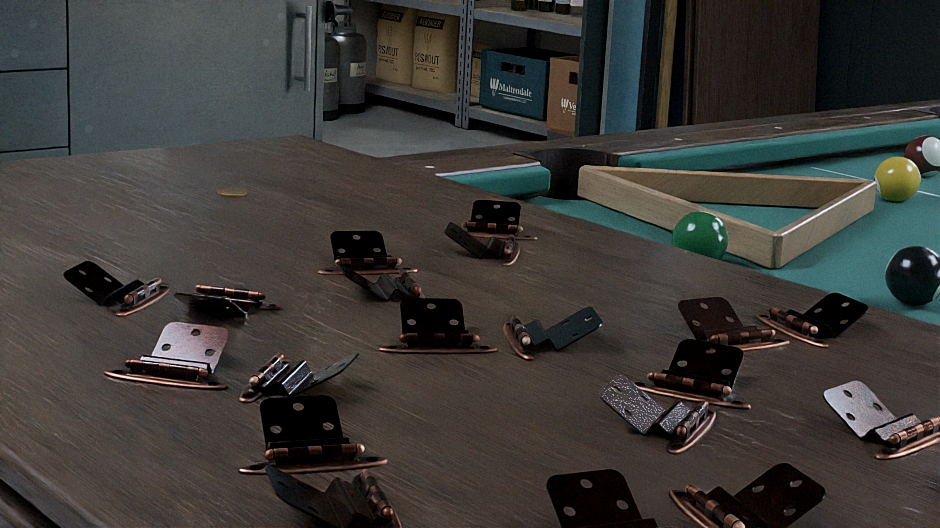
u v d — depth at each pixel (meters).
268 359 0.834
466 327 0.910
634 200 1.526
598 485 0.652
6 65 2.624
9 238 1.059
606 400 0.755
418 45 6.865
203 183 1.265
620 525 0.628
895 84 4.747
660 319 0.947
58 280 0.963
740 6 4.560
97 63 2.734
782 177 1.610
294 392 0.780
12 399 0.754
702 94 4.511
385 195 1.256
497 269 1.044
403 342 0.875
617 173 1.608
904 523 0.662
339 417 0.753
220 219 1.145
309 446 0.688
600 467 0.707
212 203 1.195
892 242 1.487
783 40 4.717
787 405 0.803
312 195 1.242
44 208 1.151
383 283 0.977
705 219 1.333
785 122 1.941
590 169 1.595
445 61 6.794
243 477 0.675
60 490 0.652
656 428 0.760
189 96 2.872
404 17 6.968
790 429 0.769
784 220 1.558
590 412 0.778
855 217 1.558
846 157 1.935
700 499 0.656
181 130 2.878
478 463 0.704
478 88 6.750
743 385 0.832
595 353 0.873
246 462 0.691
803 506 0.648
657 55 4.536
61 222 1.111
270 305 0.930
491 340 0.887
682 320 0.947
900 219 1.591
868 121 1.977
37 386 0.774
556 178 1.687
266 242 1.084
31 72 2.657
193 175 1.294
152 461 0.687
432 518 0.643
